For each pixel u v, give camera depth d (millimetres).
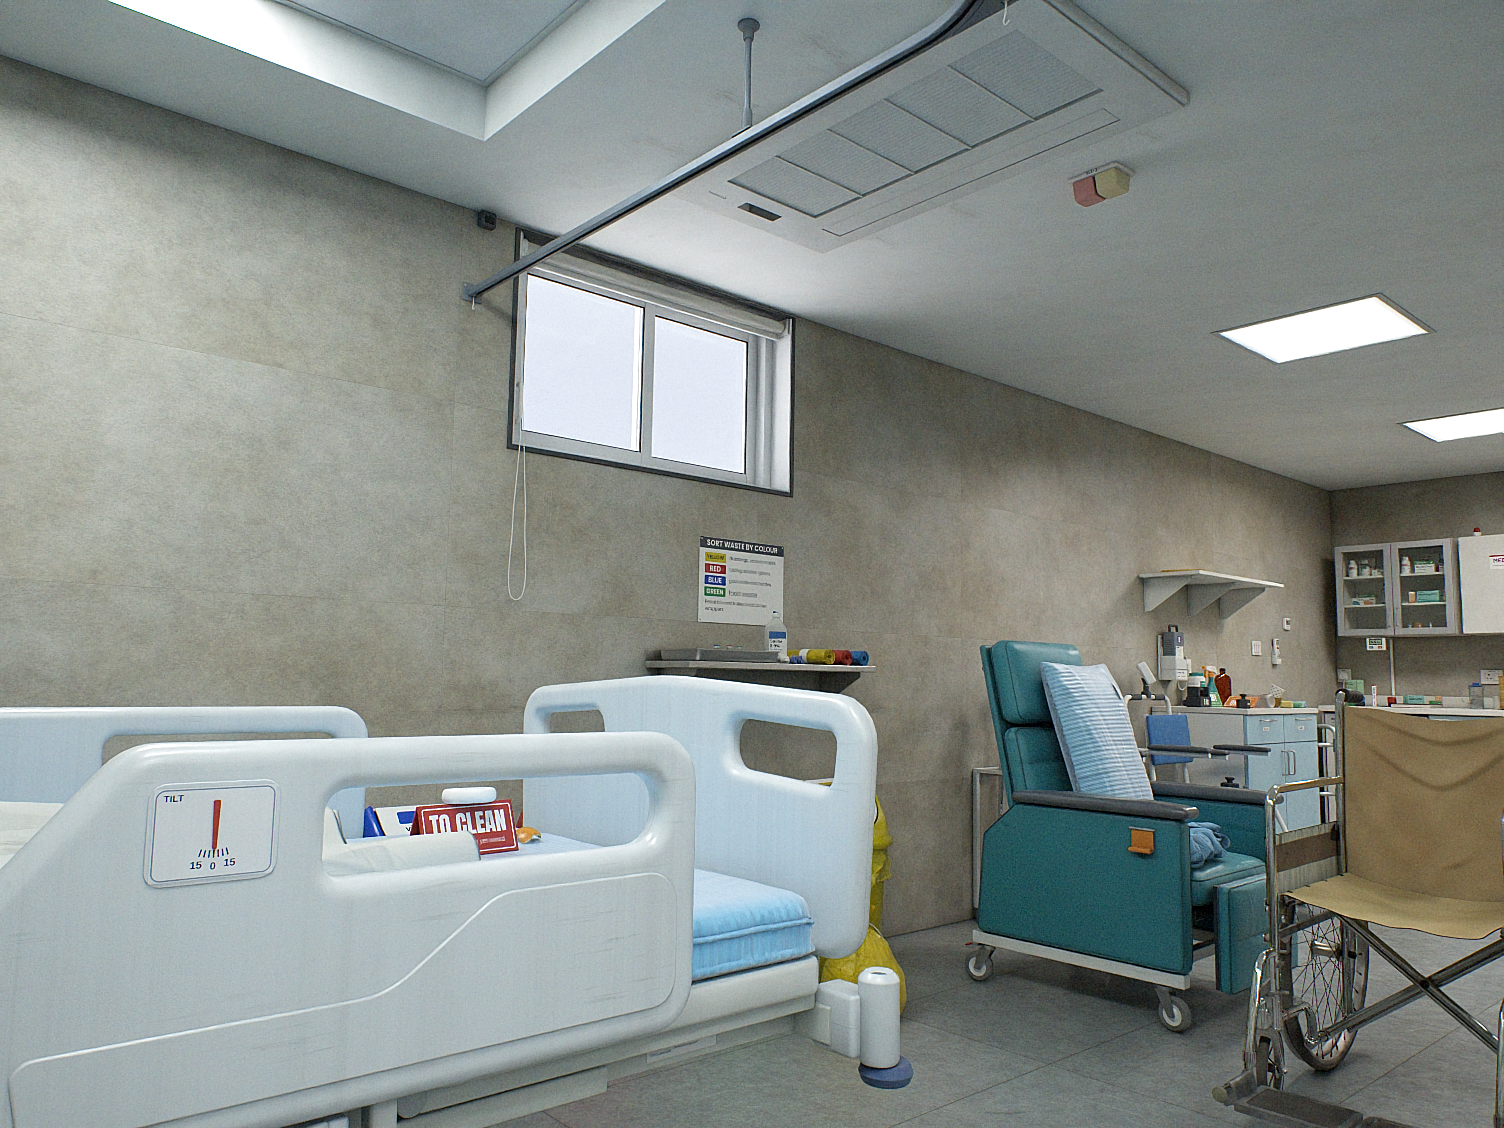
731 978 1332
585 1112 2464
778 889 1462
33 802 1607
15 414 2411
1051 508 5171
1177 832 3133
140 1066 837
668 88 2533
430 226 3115
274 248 2815
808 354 4126
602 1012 1117
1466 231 3246
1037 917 3442
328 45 2540
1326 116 2608
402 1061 974
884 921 4192
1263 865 3468
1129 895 3222
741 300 3904
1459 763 2706
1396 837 2781
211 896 881
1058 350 4467
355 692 2877
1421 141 2719
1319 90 2495
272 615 2749
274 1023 904
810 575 4051
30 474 2422
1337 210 3118
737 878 1535
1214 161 2840
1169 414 5485
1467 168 2855
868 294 3858
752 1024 1374
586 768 1130
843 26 2282
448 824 1676
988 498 4837
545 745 1098
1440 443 6025
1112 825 3280
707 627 3701
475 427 3167
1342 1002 3006
